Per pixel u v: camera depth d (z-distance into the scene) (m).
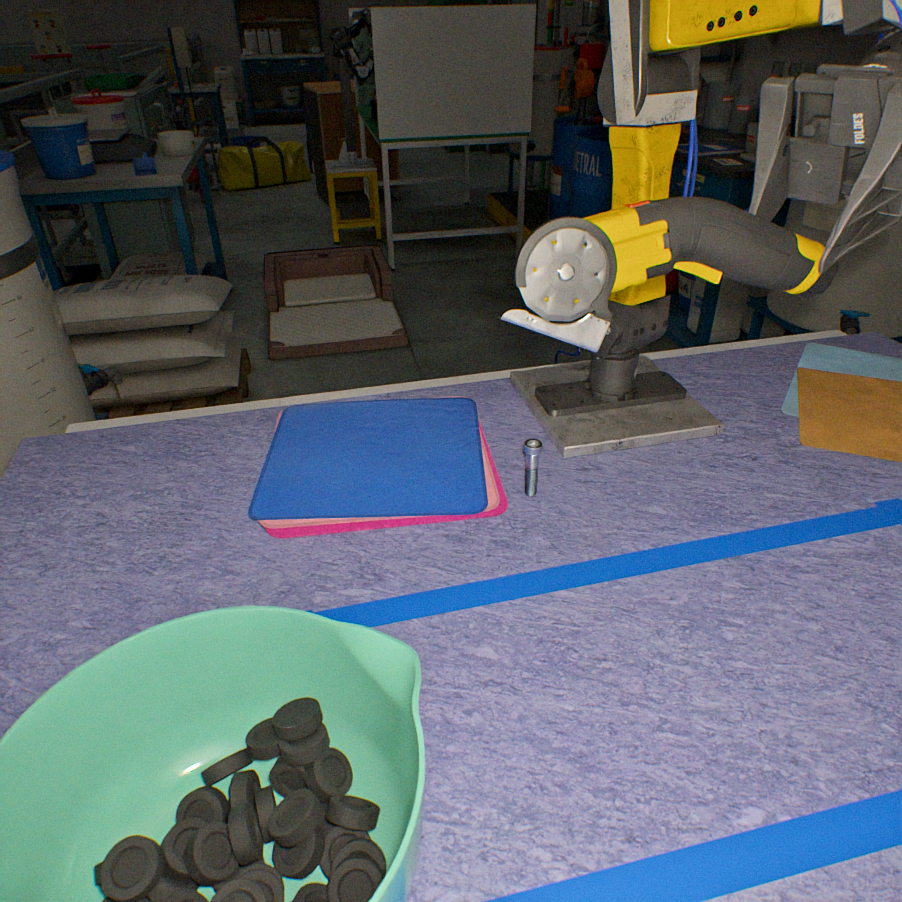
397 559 0.702
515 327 3.391
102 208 3.524
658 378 0.974
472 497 0.773
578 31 4.788
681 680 0.571
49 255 2.739
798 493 0.785
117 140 2.922
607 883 0.440
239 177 6.043
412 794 0.421
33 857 0.399
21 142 3.986
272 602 0.654
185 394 2.606
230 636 0.474
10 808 0.386
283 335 3.214
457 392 1.004
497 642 0.608
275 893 0.402
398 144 3.766
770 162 0.526
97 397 2.530
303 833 0.416
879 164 0.478
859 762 0.507
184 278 2.591
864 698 0.553
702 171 2.450
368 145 5.383
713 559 0.694
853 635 0.608
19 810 0.393
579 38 4.786
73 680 0.422
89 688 0.433
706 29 0.647
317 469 0.825
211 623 0.466
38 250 1.391
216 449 0.885
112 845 0.445
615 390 0.914
